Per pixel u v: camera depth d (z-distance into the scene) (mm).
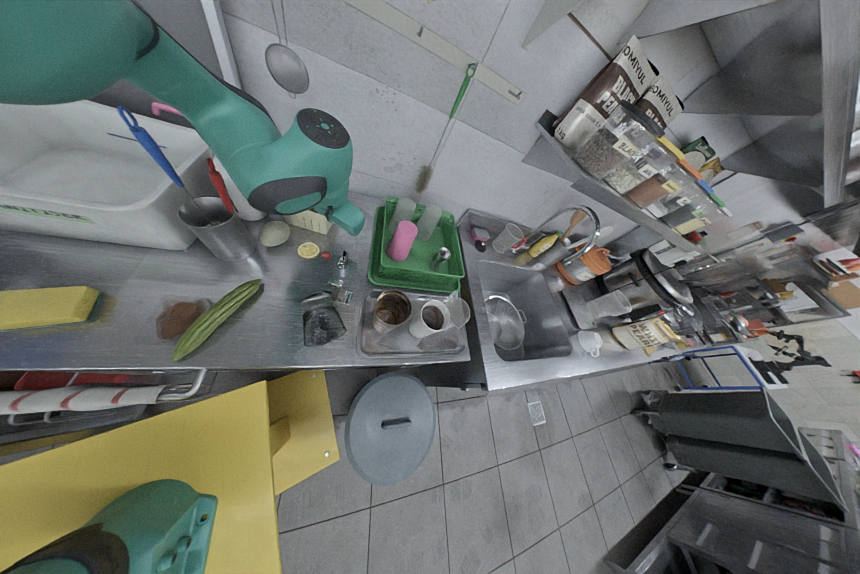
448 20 375
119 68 95
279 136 266
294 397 923
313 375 993
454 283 667
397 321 496
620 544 1157
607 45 415
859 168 468
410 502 897
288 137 237
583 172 416
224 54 350
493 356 623
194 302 367
